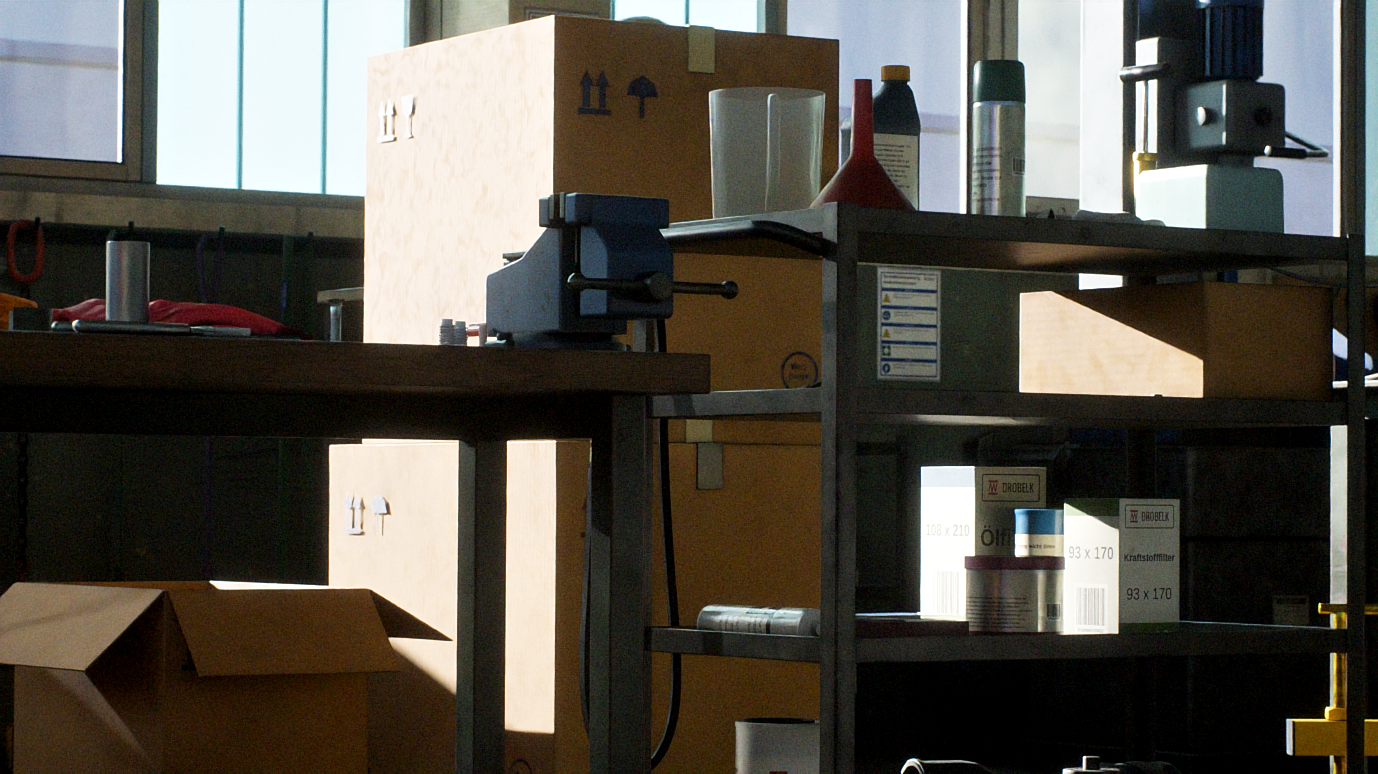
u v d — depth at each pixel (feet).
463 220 19.209
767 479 18.974
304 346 12.871
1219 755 29.741
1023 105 14.875
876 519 33.576
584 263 13.583
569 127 18.464
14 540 28.956
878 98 15.698
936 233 14.481
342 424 14.313
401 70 19.858
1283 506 30.133
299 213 30.398
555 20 18.438
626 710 13.804
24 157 29.379
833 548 14.177
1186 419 15.172
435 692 19.151
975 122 14.882
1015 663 32.210
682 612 18.657
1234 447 29.810
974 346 34.238
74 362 12.392
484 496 14.642
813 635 14.562
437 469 19.187
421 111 19.645
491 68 18.993
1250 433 30.652
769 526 18.976
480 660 14.616
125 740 17.832
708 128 18.888
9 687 28.907
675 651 15.096
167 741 17.522
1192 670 29.650
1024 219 14.726
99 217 29.412
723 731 18.785
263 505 30.160
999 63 14.827
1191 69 31.201
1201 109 30.708
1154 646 15.052
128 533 29.493
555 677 18.223
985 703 32.646
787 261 19.123
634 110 18.662
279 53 30.694
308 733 17.966
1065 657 14.794
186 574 29.766
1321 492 30.367
